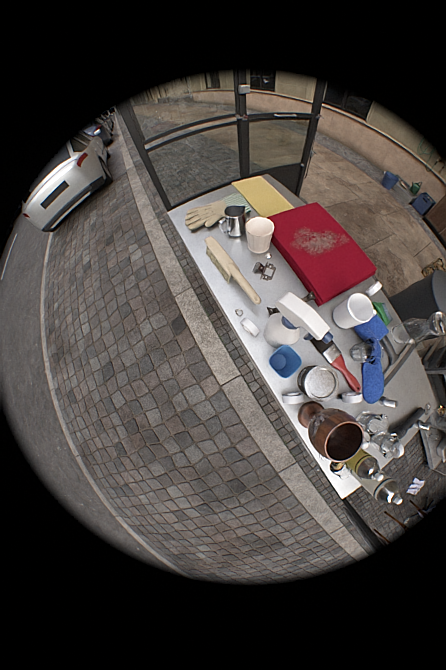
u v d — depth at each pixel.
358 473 0.262
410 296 0.857
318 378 0.374
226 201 0.562
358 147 2.083
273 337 0.358
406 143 1.191
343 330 0.471
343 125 1.868
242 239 0.544
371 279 0.507
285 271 0.514
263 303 0.492
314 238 0.490
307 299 0.478
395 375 0.435
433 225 1.598
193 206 0.591
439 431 0.925
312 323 0.222
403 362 0.436
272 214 0.564
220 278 0.513
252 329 0.422
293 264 0.485
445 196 1.091
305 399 0.432
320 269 0.466
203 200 0.598
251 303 0.493
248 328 0.420
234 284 0.507
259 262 0.506
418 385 0.422
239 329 0.477
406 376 0.432
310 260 0.473
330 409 0.309
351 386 0.423
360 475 0.257
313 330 0.222
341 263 0.470
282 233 0.496
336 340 0.465
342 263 0.470
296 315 0.226
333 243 0.487
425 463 0.964
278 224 0.505
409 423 0.368
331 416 0.271
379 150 1.767
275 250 0.532
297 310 0.226
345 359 0.452
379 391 0.411
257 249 0.511
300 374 0.426
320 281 0.457
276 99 2.245
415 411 0.394
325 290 0.451
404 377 0.432
